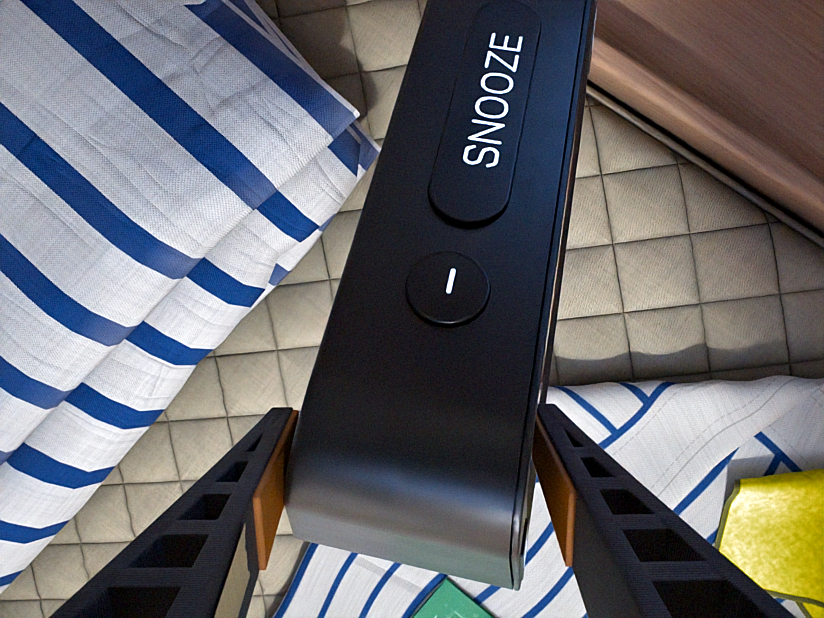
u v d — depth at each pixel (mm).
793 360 437
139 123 295
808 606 442
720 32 431
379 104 461
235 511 84
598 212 446
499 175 111
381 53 456
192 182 296
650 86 409
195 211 297
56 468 374
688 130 421
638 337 449
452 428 93
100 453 383
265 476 95
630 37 439
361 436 94
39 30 297
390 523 98
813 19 421
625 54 410
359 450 94
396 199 111
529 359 97
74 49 296
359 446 94
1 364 319
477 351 98
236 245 352
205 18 311
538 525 466
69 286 306
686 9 432
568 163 114
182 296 351
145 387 374
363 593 492
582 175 445
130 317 318
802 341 433
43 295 308
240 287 363
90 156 295
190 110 300
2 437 335
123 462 518
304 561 495
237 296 367
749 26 428
